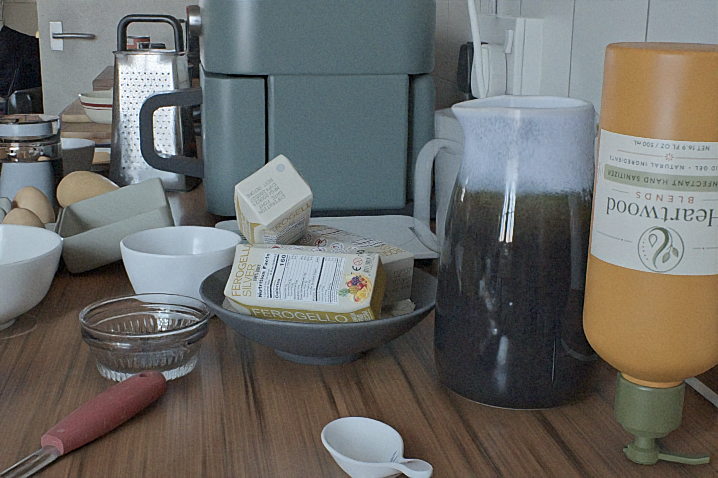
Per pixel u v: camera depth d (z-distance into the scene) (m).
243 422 0.612
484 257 0.616
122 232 0.908
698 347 0.515
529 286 0.609
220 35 1.056
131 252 0.763
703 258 0.502
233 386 0.667
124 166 1.288
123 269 0.937
